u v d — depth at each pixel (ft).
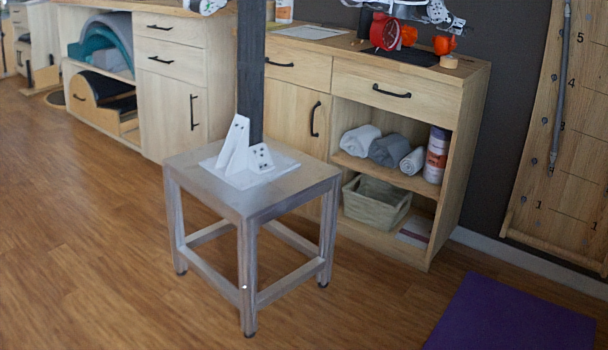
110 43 9.026
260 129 4.565
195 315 4.846
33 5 11.059
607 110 4.402
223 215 4.162
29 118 9.761
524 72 5.049
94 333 4.399
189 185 4.479
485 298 5.239
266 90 6.078
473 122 5.207
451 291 5.410
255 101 4.371
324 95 5.523
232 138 4.557
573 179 4.933
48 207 6.476
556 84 4.724
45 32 11.721
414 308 5.134
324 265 5.196
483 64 5.038
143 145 7.780
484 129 5.634
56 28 11.994
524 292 5.321
